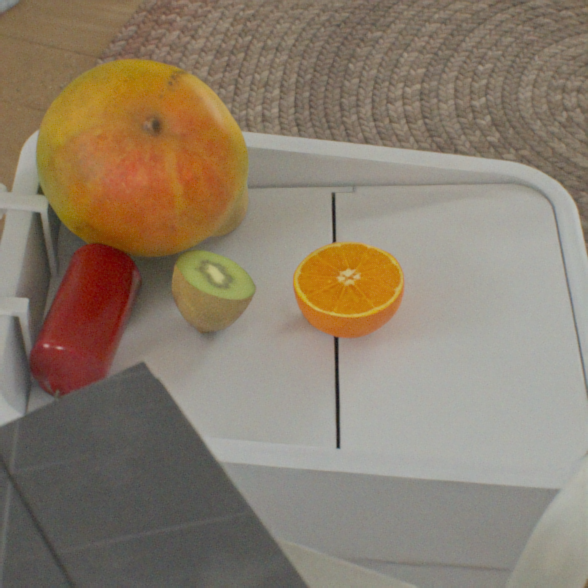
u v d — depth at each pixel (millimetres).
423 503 857
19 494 496
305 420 901
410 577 918
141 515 488
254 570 470
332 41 2129
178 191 905
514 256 1003
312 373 930
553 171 1896
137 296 957
